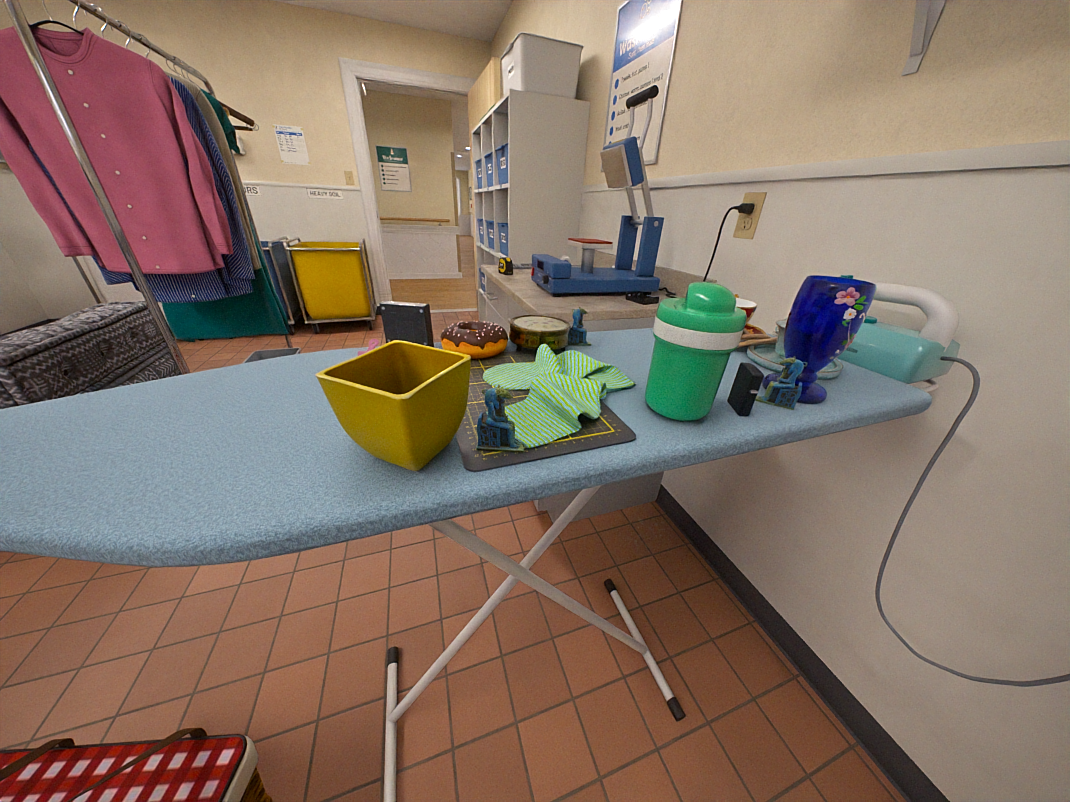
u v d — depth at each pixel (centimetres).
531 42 148.6
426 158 509.8
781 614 99.7
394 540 127.9
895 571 72.6
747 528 107.6
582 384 42.5
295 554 120.8
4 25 223.6
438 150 510.1
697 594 114.7
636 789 74.6
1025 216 51.7
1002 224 53.9
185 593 106.9
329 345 296.4
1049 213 49.6
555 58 154.2
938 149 59.6
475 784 74.2
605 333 67.2
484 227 237.9
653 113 124.8
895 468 70.7
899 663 73.7
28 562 112.8
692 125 109.5
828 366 54.7
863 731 81.9
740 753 80.4
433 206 540.9
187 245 119.0
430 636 99.8
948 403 62.2
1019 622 56.9
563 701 87.8
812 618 91.0
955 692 65.5
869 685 79.7
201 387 41.3
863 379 52.9
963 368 59.9
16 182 256.1
